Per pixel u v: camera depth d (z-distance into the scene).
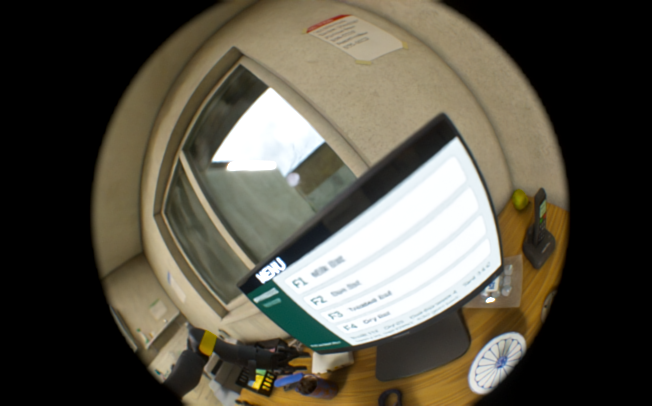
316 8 0.173
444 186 0.142
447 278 0.166
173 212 1.218
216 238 1.698
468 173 0.128
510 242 0.205
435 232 0.158
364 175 0.165
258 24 0.209
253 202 2.934
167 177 0.582
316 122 0.434
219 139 1.888
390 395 0.140
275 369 0.258
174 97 0.338
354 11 0.172
